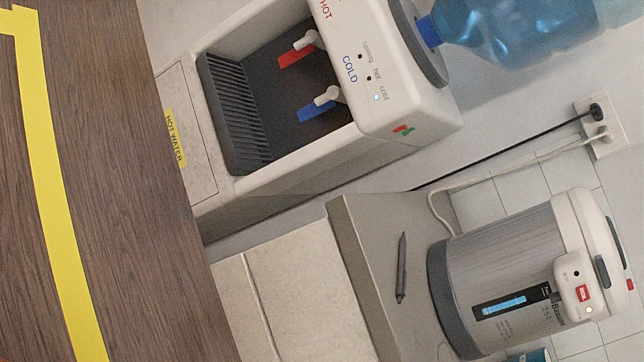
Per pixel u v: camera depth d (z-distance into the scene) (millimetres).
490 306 659
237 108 948
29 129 379
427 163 1064
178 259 473
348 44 747
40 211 362
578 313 558
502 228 704
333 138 762
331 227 614
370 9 730
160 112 534
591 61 899
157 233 463
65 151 405
